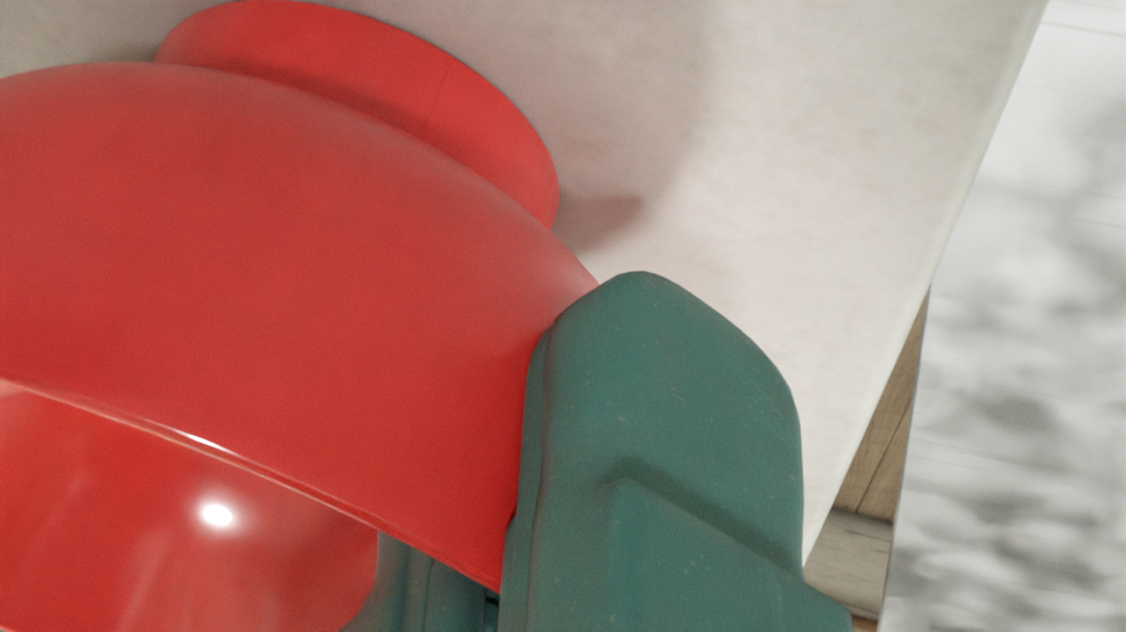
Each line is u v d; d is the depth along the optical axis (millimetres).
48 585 224
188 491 232
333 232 137
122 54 202
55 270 128
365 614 140
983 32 153
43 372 123
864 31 159
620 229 206
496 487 134
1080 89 412
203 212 134
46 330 125
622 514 120
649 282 142
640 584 116
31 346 124
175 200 134
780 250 199
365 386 130
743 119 178
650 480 129
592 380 132
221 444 123
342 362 130
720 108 177
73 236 130
